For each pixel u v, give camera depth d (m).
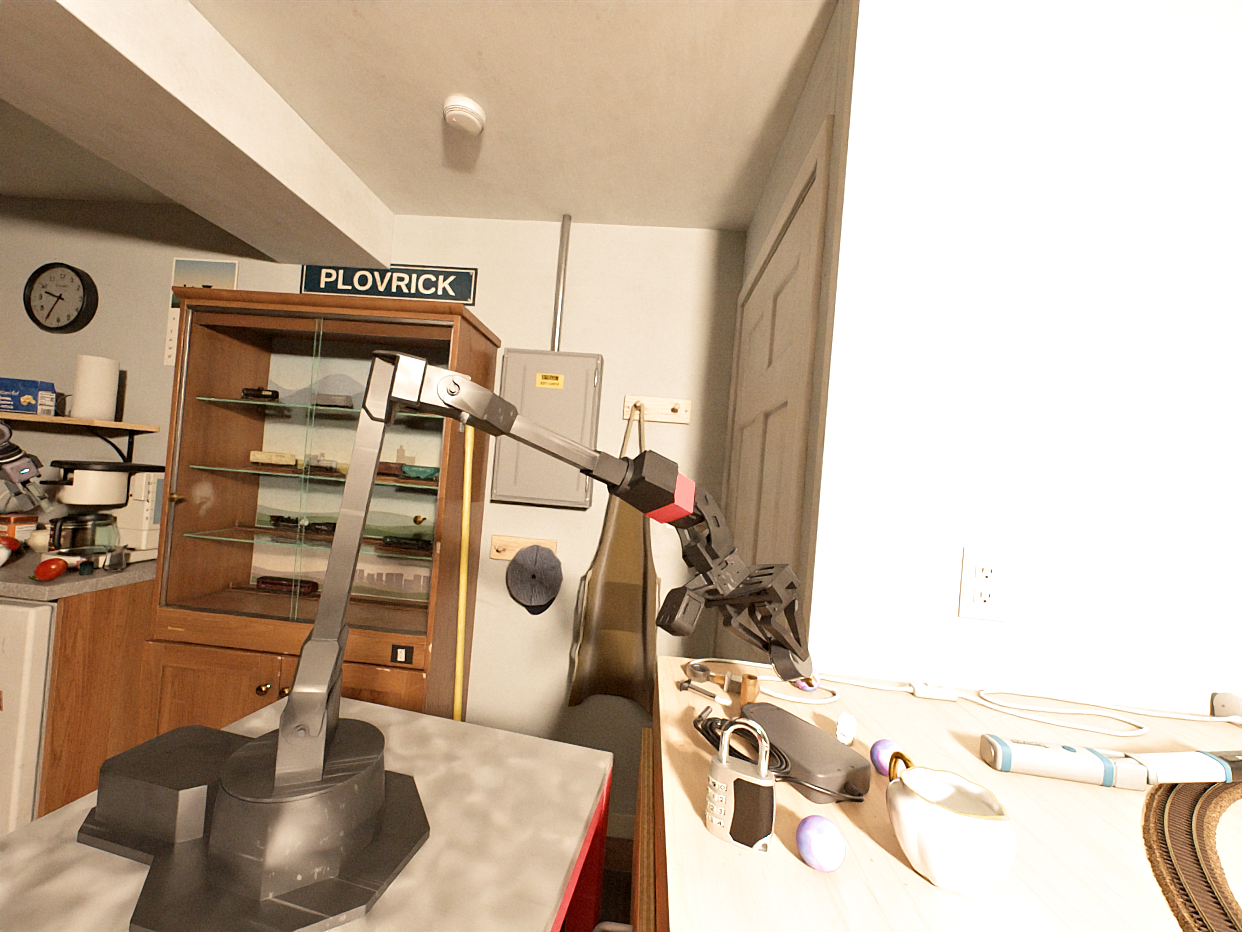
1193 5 0.762
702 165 1.447
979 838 0.344
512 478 1.746
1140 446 0.758
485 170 1.560
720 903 0.336
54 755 1.365
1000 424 0.773
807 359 0.893
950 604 0.774
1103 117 0.769
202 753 0.462
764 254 1.372
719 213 1.695
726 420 1.791
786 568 0.513
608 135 1.352
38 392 1.775
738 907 0.334
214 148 1.204
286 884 0.373
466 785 0.528
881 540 0.783
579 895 0.583
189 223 1.951
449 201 1.763
